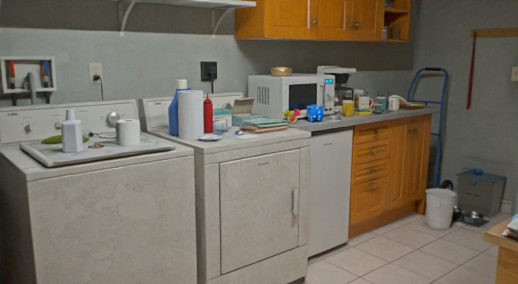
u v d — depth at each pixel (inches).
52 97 91.70
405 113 130.39
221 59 116.43
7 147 78.92
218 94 108.72
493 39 148.34
